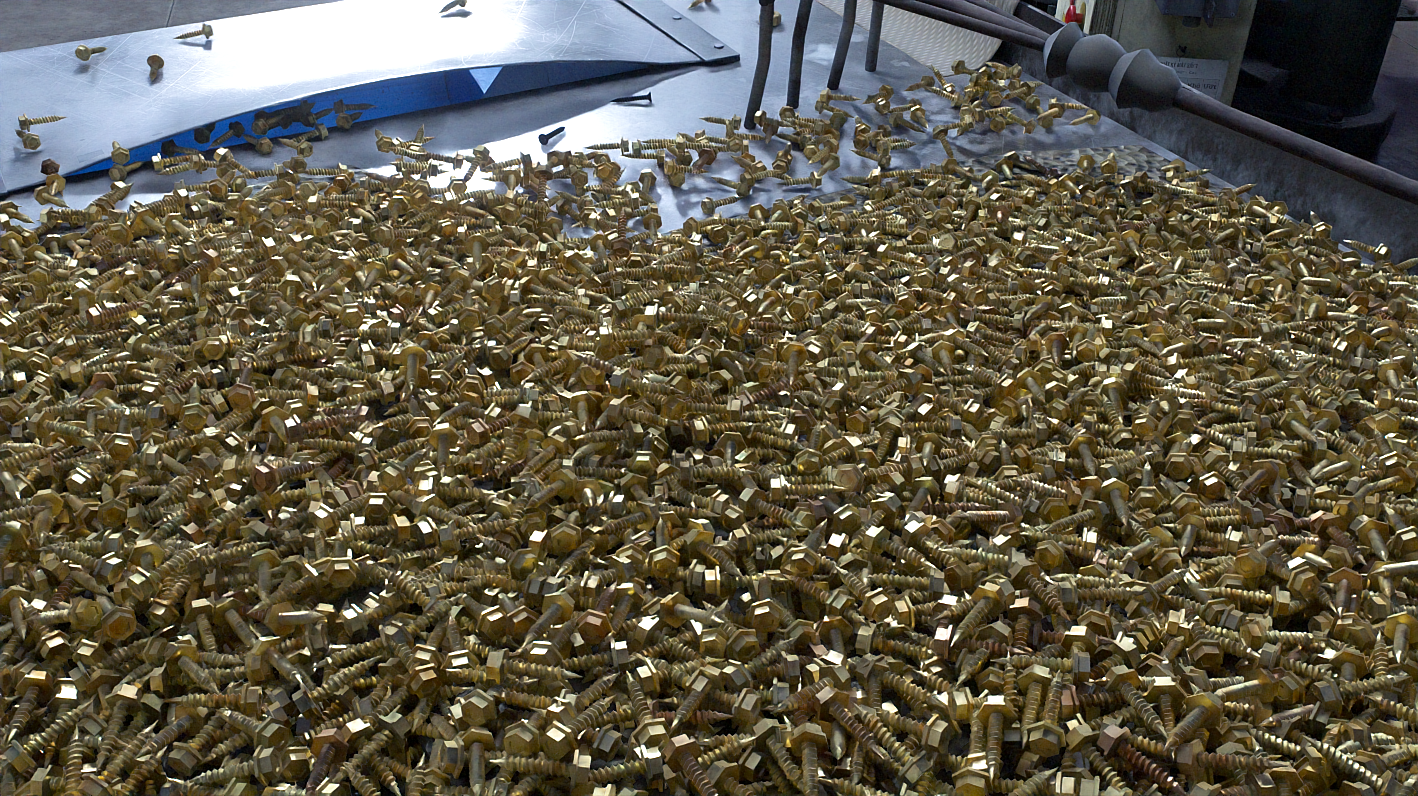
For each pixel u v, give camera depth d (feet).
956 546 1.731
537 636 1.481
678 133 3.221
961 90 3.464
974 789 1.321
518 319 2.233
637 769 1.353
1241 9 7.003
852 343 2.244
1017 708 1.471
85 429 1.993
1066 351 2.262
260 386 2.112
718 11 3.887
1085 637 1.467
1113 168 3.052
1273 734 1.429
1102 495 1.822
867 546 1.662
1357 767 1.343
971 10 3.001
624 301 2.274
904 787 1.314
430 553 1.670
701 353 2.120
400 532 1.667
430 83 7.232
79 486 1.868
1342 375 2.170
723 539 1.771
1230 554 1.720
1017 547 1.752
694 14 3.860
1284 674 1.482
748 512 1.719
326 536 1.703
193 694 1.542
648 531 1.709
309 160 3.059
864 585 1.575
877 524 1.720
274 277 2.424
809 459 1.798
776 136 3.218
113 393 2.097
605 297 2.337
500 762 1.343
